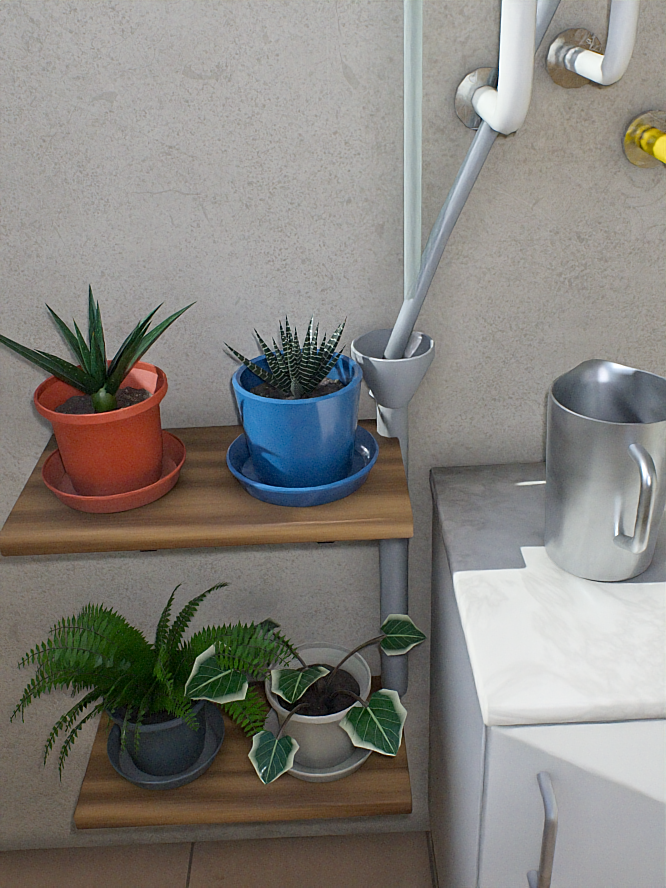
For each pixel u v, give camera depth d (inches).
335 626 41.82
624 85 30.45
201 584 40.43
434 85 30.31
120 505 30.68
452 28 29.46
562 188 32.11
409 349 34.32
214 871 47.41
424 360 32.14
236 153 31.24
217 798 37.31
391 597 38.80
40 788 46.71
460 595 30.02
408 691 43.96
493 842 28.59
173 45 29.51
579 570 30.24
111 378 30.42
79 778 46.41
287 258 33.13
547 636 27.99
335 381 32.31
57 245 32.68
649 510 26.36
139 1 28.85
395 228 32.68
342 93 30.36
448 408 36.35
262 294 33.79
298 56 29.76
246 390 29.88
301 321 34.36
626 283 33.92
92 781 38.35
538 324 34.65
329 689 38.25
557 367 35.57
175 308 33.98
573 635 27.98
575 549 29.92
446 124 30.94
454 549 32.22
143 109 30.46
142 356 34.91
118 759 39.11
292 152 31.27
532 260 33.39
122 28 29.22
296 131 30.93
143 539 30.10
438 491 35.70
